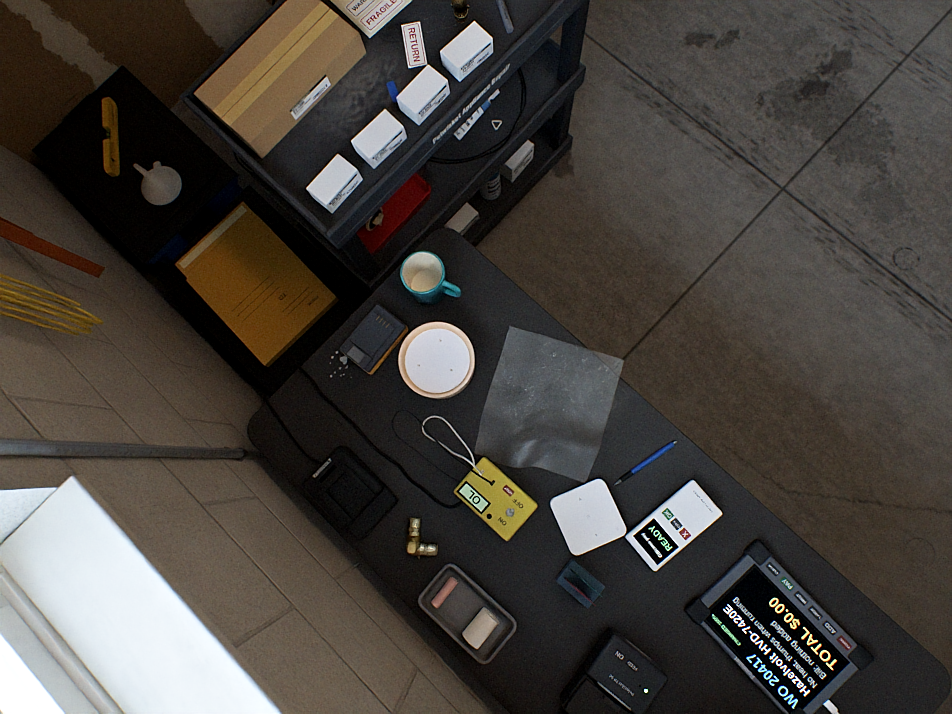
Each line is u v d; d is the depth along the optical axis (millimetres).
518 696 1101
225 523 930
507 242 2008
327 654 846
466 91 1224
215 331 1692
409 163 1182
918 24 2024
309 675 768
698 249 1959
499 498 1104
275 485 1246
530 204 2023
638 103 2051
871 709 1057
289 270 1665
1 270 1054
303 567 1022
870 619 1079
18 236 1064
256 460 1281
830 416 1850
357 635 971
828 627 1065
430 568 1146
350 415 1202
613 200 2004
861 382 1859
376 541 1161
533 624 1118
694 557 1116
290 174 1223
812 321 1898
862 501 1806
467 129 1566
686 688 1083
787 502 1820
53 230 1506
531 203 2023
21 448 656
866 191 1949
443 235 1247
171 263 1733
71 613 654
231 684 631
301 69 1191
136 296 1606
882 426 1835
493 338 1206
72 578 660
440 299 1212
